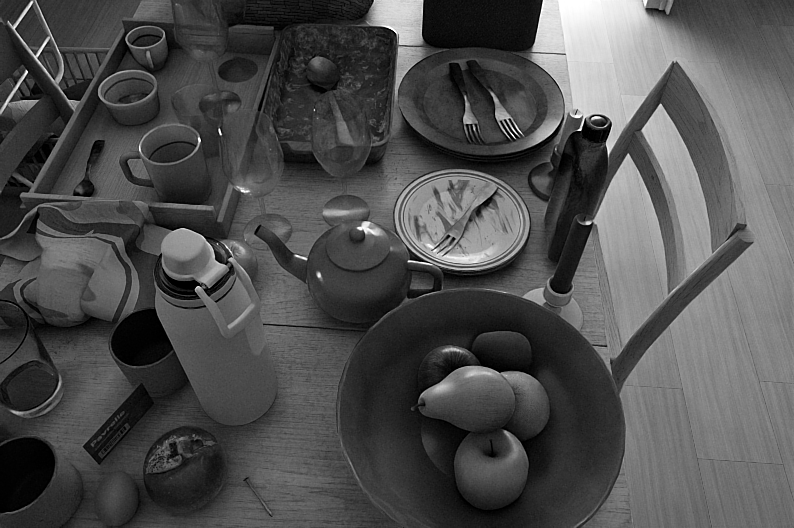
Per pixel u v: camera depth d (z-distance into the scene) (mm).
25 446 678
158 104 1064
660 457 1513
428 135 1006
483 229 923
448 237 913
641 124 1139
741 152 2121
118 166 999
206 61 1155
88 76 2303
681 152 2117
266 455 741
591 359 737
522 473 659
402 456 723
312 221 947
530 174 1001
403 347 780
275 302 864
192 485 678
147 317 769
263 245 920
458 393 649
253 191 981
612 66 2379
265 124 1007
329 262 778
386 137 974
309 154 991
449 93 1086
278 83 1078
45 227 857
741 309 1759
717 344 1694
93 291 807
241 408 726
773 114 2235
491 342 750
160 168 875
